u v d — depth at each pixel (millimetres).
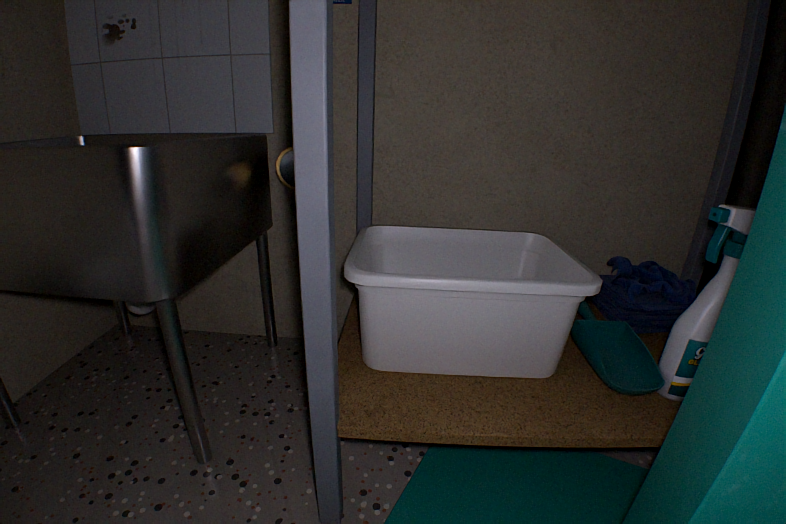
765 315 181
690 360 444
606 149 726
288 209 806
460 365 513
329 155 314
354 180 777
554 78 685
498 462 574
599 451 608
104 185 380
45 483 486
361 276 450
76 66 699
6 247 415
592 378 522
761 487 174
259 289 881
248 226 647
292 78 285
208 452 559
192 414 521
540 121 715
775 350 163
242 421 653
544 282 445
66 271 422
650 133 709
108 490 495
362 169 709
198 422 531
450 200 782
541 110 707
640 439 415
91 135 740
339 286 867
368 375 519
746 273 214
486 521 479
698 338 433
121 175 376
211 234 519
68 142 709
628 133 712
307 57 279
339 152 757
